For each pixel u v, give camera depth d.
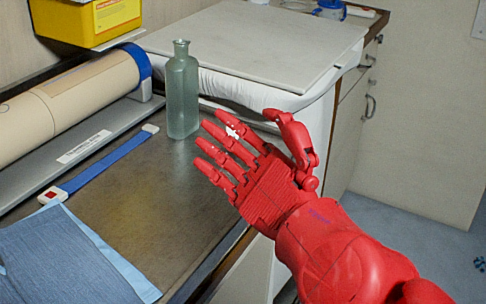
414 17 1.641
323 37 1.151
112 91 0.890
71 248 0.646
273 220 0.470
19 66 0.865
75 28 0.791
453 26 1.590
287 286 1.571
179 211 0.737
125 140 0.894
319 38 1.143
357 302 0.347
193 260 0.655
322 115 1.101
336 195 1.846
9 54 0.837
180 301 0.610
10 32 0.824
